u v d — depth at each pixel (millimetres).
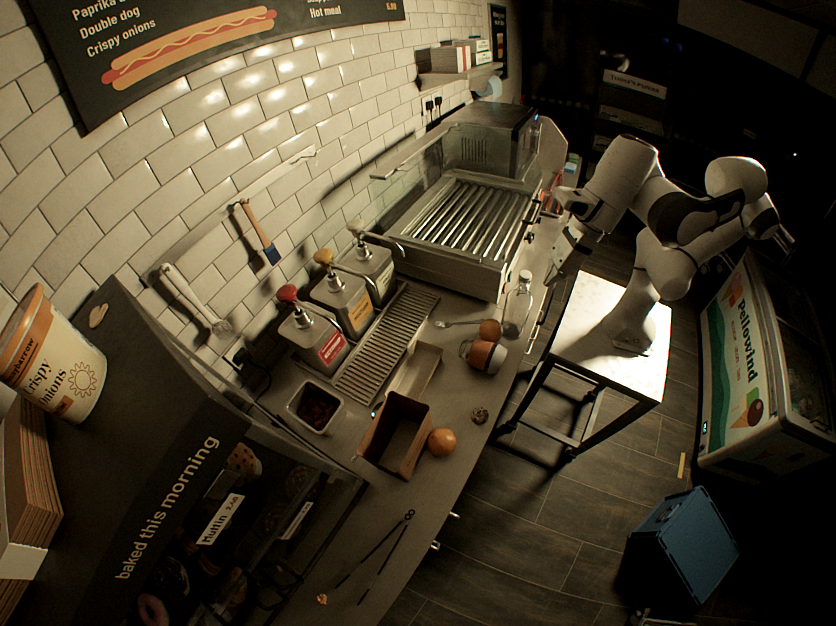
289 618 472
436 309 1013
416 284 1096
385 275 959
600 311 975
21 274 239
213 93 462
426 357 900
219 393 285
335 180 904
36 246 257
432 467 703
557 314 2044
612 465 1356
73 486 160
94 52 188
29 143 173
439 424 772
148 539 171
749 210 371
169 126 421
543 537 1207
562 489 1344
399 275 1136
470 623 976
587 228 463
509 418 1649
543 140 1409
